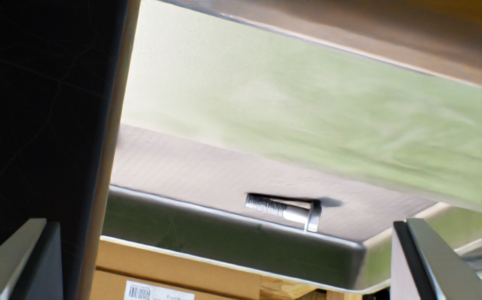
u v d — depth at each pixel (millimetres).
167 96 531
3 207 252
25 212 253
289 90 510
